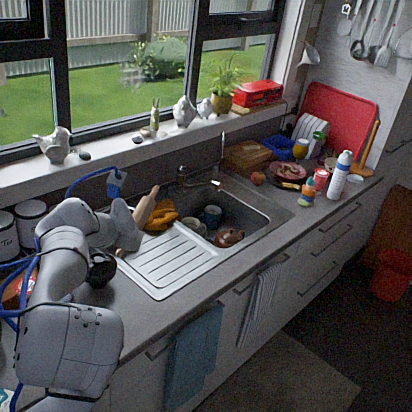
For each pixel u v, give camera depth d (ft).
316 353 7.974
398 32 6.755
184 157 6.448
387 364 7.982
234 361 6.508
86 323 1.511
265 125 7.780
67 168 4.777
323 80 7.886
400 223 9.414
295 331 8.351
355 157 7.738
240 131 7.257
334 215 6.816
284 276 6.380
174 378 4.673
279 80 7.625
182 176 6.058
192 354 4.776
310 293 8.008
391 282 9.084
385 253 9.604
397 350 8.297
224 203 6.503
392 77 7.044
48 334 1.432
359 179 7.328
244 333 5.973
